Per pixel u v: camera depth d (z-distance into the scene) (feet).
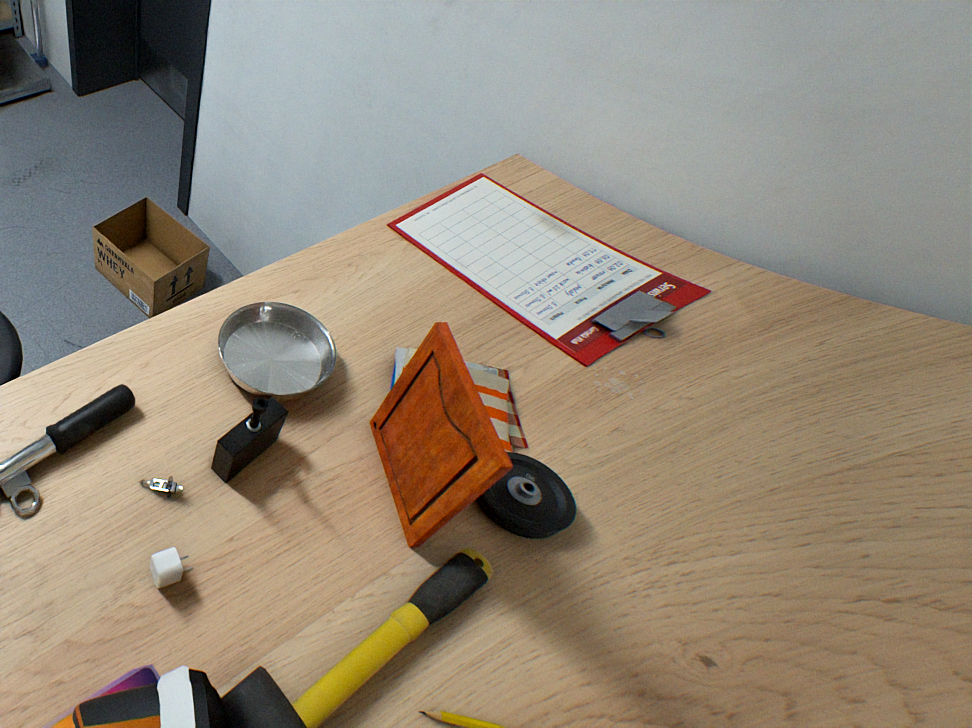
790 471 2.417
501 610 2.075
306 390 2.434
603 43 3.180
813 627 2.134
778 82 2.871
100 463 2.377
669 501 2.323
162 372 2.639
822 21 2.783
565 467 2.386
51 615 2.048
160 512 2.260
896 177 2.811
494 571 2.148
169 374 2.633
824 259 2.976
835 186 2.884
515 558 2.177
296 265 3.034
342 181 5.018
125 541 2.195
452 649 2.002
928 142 2.755
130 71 9.355
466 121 3.877
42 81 9.050
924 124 2.746
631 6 3.075
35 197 7.829
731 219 3.082
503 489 2.246
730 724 1.969
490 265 3.014
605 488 2.340
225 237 7.020
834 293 2.902
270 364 2.619
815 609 2.162
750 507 2.329
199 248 6.519
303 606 2.070
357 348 2.723
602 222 3.208
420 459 2.086
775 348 2.733
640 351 2.719
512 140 3.677
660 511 2.299
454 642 2.014
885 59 2.741
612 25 3.138
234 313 2.674
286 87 5.172
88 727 1.719
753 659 2.064
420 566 2.153
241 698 1.752
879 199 2.847
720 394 2.597
